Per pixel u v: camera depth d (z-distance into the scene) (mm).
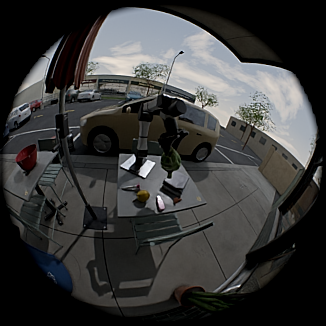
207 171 2544
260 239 767
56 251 299
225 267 600
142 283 443
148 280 487
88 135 1592
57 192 876
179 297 247
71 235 581
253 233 1043
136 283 428
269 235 602
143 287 401
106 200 1170
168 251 831
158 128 1878
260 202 1929
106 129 1622
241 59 644
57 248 338
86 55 162
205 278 511
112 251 669
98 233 774
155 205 540
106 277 385
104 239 748
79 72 203
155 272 585
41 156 453
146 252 775
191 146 2367
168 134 424
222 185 2182
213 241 983
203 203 632
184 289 337
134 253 731
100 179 1418
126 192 557
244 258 643
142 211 486
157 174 770
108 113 1467
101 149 1862
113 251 673
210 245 930
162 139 407
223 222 1281
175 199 582
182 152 2428
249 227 1180
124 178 642
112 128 1623
